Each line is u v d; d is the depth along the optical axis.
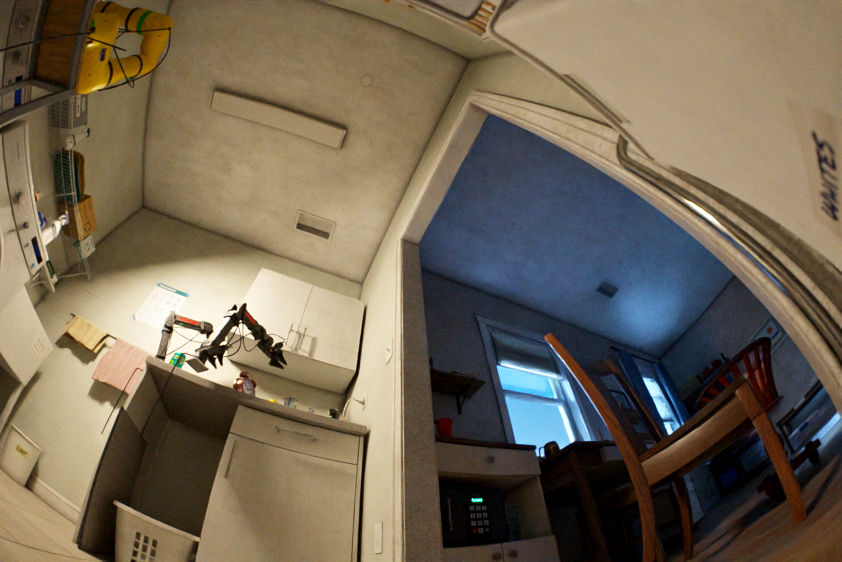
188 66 1.751
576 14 0.116
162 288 1.970
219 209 2.569
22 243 0.602
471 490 1.043
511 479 1.161
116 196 1.958
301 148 2.294
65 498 0.630
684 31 0.067
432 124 2.216
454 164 1.728
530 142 2.286
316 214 2.656
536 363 2.664
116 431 0.749
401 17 1.400
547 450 1.397
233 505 0.831
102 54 0.508
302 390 1.959
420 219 1.941
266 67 1.870
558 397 2.572
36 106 0.310
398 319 1.445
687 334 3.833
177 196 2.447
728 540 0.401
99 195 1.711
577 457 1.170
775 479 0.404
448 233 2.801
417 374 1.194
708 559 0.366
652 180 0.299
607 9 0.093
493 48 1.255
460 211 2.670
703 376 3.165
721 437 0.459
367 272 3.044
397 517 0.749
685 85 0.105
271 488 0.953
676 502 0.910
